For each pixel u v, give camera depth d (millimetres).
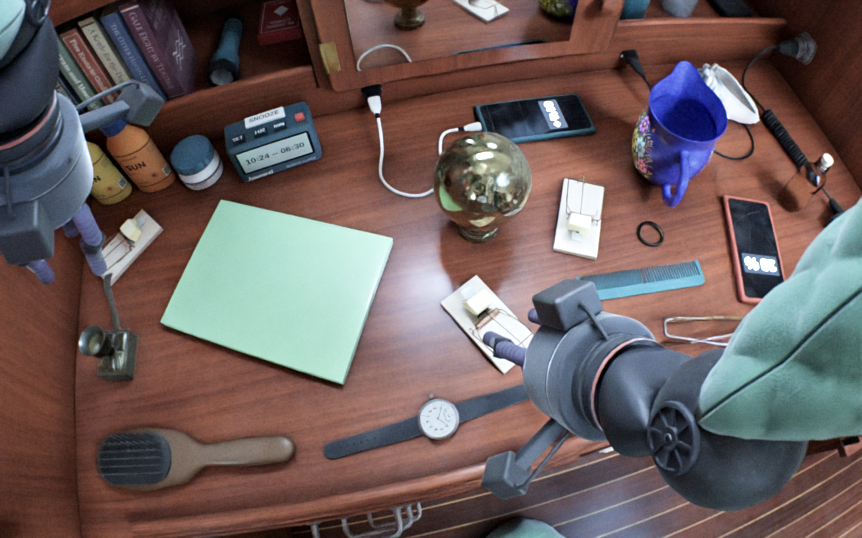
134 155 530
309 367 484
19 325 406
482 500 1147
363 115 648
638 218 572
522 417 470
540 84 674
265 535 943
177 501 428
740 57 716
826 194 575
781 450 162
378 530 669
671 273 536
